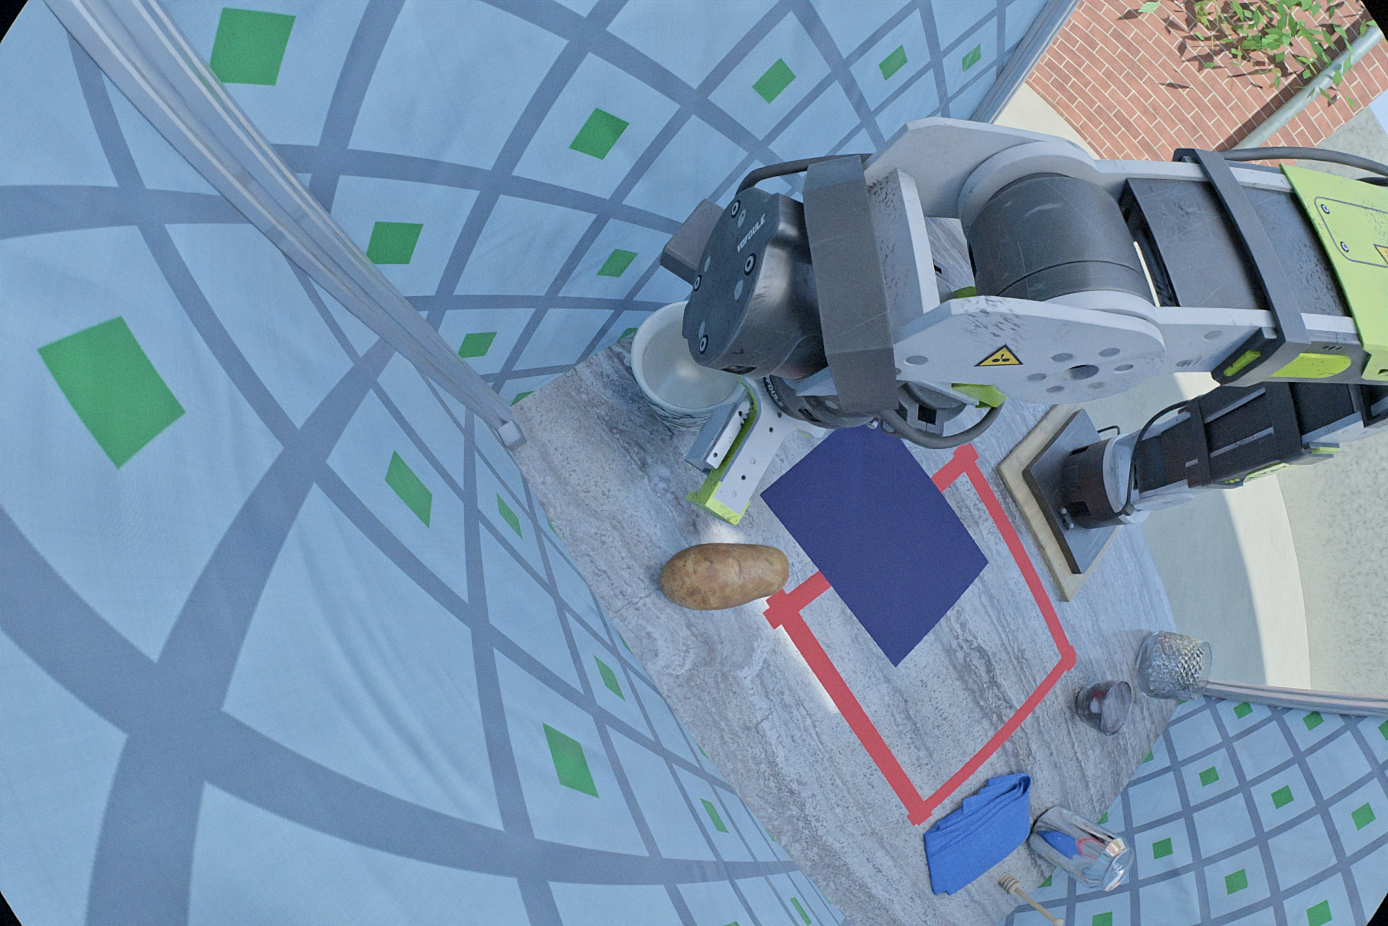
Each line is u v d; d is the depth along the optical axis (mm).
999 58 252
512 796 92
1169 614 395
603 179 219
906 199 112
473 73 121
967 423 420
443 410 246
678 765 249
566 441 390
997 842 314
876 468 403
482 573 172
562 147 183
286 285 112
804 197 104
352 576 89
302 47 69
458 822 68
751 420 243
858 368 112
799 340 126
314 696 57
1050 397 117
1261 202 52
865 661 368
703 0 136
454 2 89
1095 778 347
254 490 67
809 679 363
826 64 207
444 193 165
